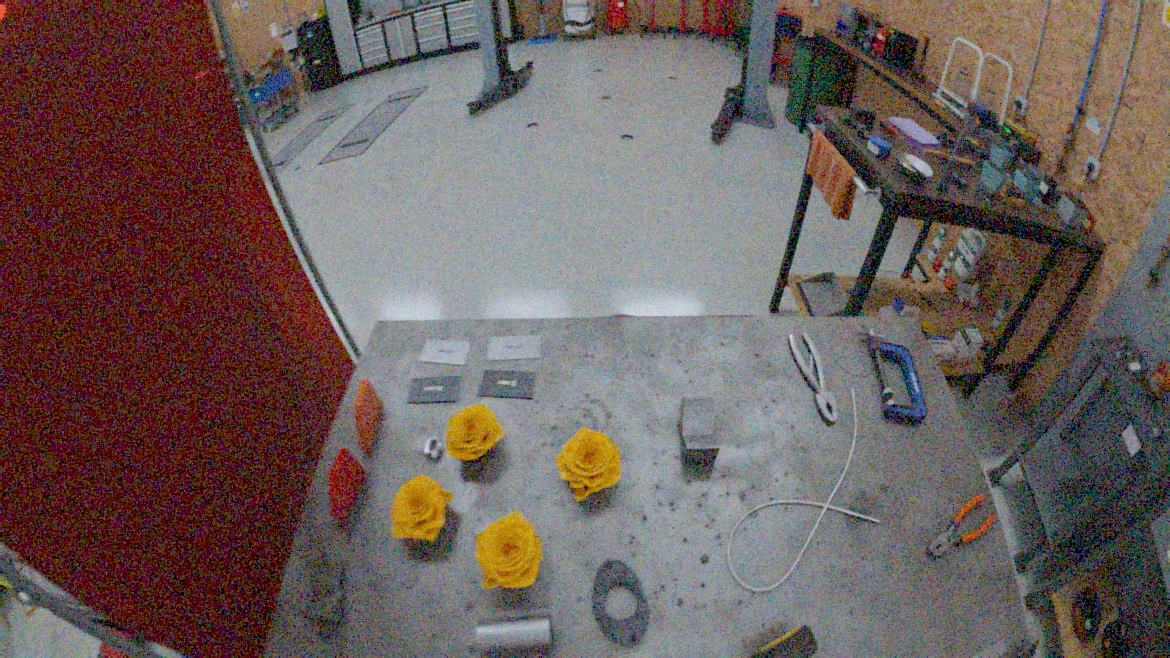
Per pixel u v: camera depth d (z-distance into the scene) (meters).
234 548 0.590
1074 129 0.873
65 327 0.251
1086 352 0.960
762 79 3.345
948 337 1.521
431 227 2.649
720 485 0.561
